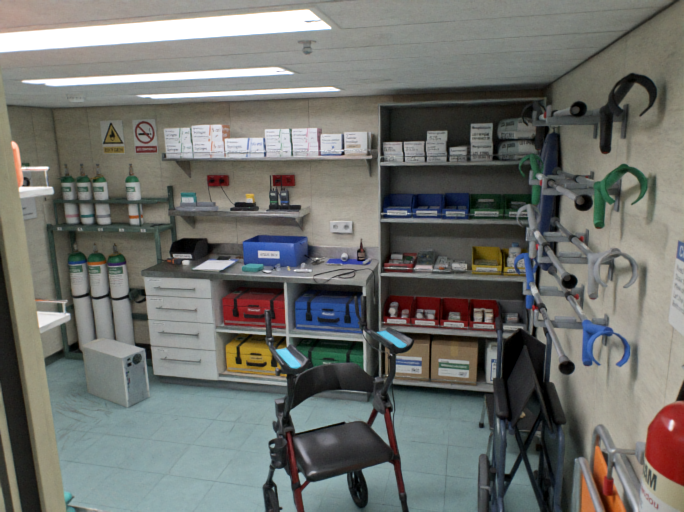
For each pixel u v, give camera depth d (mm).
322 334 3561
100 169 4323
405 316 3693
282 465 1969
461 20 1404
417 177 3748
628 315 1520
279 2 1173
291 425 2053
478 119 3574
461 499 2641
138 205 4087
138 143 4192
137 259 4423
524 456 2156
